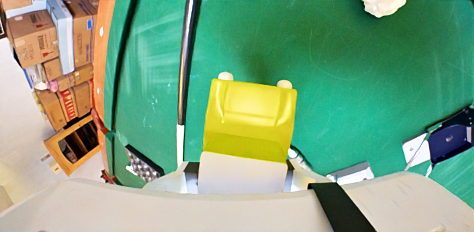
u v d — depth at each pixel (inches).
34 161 66.40
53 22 30.76
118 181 57.00
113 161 43.67
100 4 12.21
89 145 94.16
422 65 6.38
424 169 8.70
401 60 6.95
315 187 2.41
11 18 20.75
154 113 19.25
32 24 25.57
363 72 8.40
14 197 47.25
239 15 9.89
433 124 7.24
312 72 9.84
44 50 32.01
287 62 10.22
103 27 13.59
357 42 7.79
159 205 2.15
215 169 3.40
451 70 5.41
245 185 3.35
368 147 10.37
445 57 5.37
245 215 2.00
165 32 12.81
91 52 50.65
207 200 2.32
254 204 2.21
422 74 6.57
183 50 11.88
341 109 10.10
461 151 5.94
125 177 46.40
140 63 16.01
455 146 6.40
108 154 36.24
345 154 11.51
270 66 10.83
